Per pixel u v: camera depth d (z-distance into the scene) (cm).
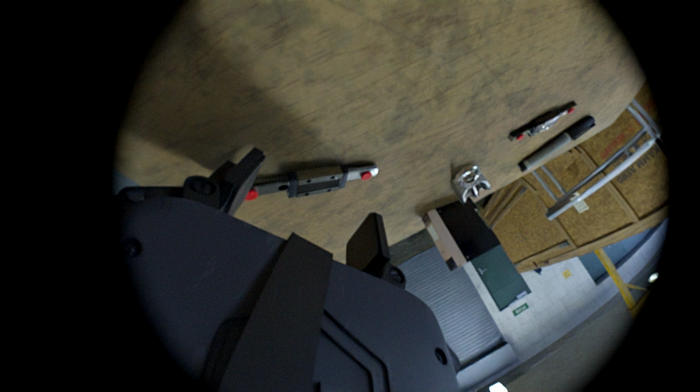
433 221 35.5
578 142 45.2
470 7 11.4
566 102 26.4
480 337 519.3
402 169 22.1
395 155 19.7
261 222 18.9
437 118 18.1
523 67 17.4
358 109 13.9
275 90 10.7
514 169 39.0
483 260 589.1
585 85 25.0
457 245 34.2
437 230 34.8
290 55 9.7
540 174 249.9
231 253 5.3
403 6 10.1
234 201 9.5
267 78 10.1
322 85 11.6
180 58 7.7
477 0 11.2
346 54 10.8
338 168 16.7
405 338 6.5
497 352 478.6
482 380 460.2
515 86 19.1
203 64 8.3
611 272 318.0
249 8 7.6
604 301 505.3
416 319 7.5
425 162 23.0
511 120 23.9
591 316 489.7
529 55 16.5
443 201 35.7
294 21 8.7
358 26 10.0
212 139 11.1
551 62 18.4
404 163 21.4
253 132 12.0
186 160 11.2
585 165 195.1
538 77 19.5
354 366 5.0
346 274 7.1
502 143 27.7
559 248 275.3
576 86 24.1
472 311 542.5
